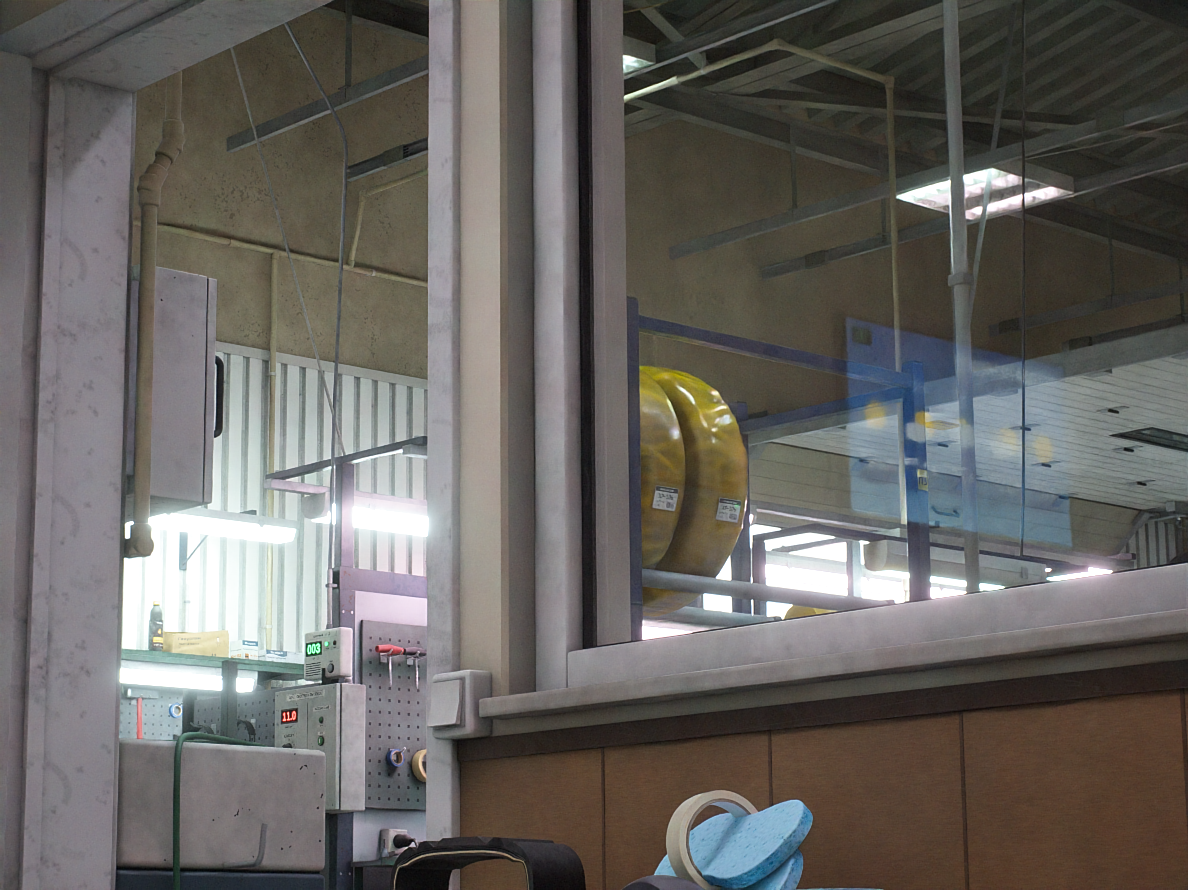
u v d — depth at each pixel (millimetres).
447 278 3116
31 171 3980
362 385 11674
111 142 4087
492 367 3053
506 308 3064
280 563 11237
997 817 2418
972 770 2447
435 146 3168
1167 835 2277
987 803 2429
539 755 2903
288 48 11712
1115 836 2318
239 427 11182
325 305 11626
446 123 3157
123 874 3978
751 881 2331
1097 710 2350
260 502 11215
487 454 3039
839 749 2574
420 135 12164
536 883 2550
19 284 3882
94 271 4028
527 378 3069
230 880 4106
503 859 2926
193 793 4085
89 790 3880
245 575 11088
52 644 3876
